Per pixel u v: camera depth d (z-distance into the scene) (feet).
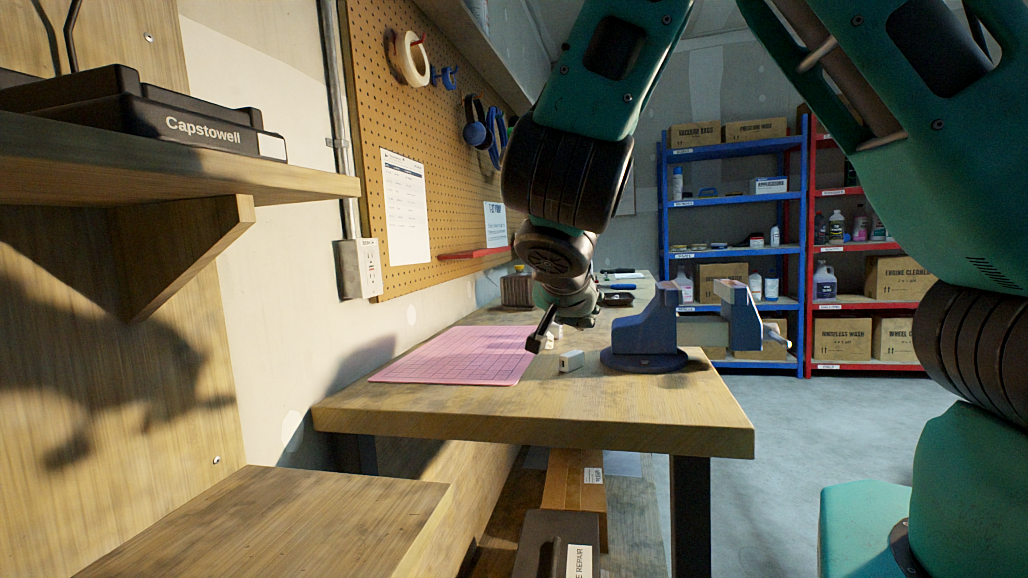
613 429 1.875
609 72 0.892
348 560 1.227
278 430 2.072
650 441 1.841
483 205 5.090
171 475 1.518
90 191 1.006
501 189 0.972
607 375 2.455
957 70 0.744
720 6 9.085
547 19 9.168
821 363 9.507
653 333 2.528
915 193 0.812
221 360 1.721
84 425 1.279
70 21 1.226
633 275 7.114
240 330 1.884
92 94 0.885
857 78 0.830
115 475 1.352
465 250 4.446
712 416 1.857
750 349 2.417
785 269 10.674
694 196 11.060
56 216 1.231
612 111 0.874
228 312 1.830
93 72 0.876
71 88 0.897
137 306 1.370
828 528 1.132
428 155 3.649
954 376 0.928
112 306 1.359
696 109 10.772
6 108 0.952
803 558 4.604
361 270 2.528
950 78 0.749
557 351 3.007
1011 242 0.720
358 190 1.494
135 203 1.283
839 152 10.143
